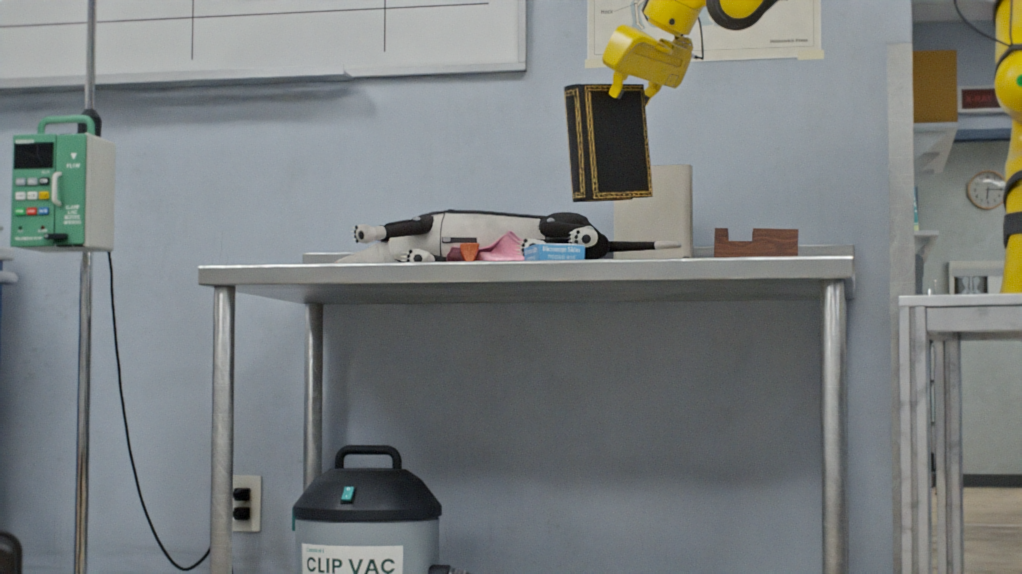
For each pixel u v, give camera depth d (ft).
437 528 9.914
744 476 10.511
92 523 11.391
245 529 11.141
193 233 11.380
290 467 11.127
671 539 10.579
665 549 10.582
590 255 9.951
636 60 9.266
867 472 10.358
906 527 8.156
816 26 10.597
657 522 10.604
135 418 11.377
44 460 11.494
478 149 11.007
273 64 11.288
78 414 10.188
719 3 8.900
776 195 10.587
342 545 9.572
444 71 11.019
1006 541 24.982
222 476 9.277
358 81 11.209
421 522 9.729
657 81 9.501
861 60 10.534
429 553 9.793
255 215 11.296
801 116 10.588
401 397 11.003
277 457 11.151
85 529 10.148
